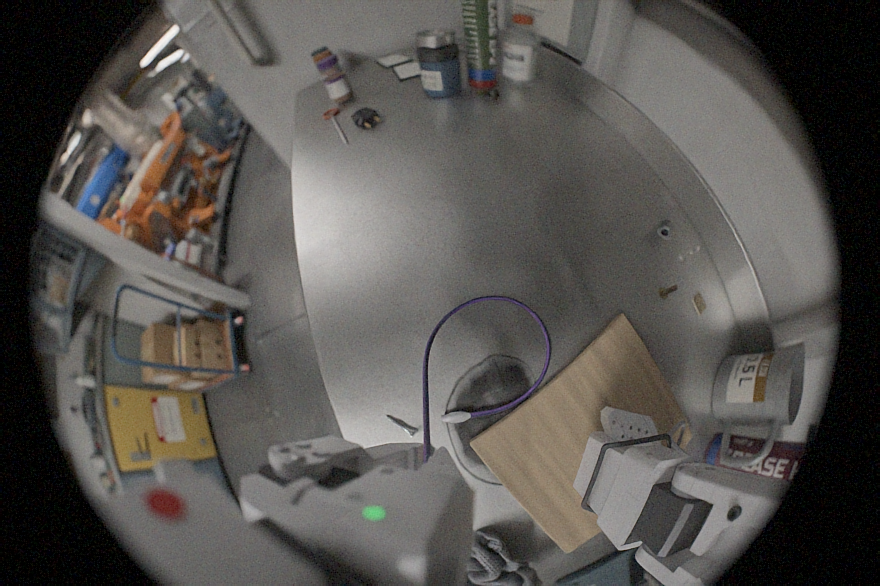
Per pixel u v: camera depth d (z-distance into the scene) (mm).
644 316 187
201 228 1405
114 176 890
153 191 827
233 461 1016
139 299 664
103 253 337
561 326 200
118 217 693
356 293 236
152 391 724
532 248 224
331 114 353
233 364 1041
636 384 161
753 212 122
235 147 1829
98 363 366
